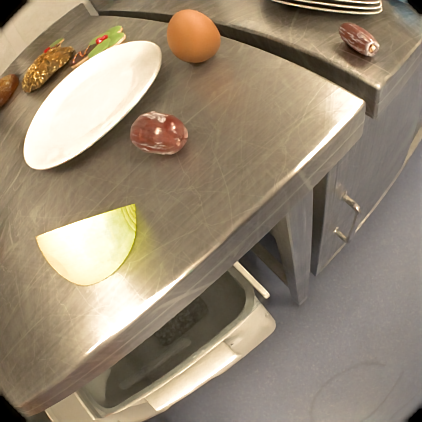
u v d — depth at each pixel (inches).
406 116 19.47
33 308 6.71
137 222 6.85
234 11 10.56
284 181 6.27
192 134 7.55
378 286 35.00
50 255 5.74
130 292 6.11
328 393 30.36
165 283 5.99
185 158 7.26
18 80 17.10
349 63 7.30
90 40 14.44
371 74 6.90
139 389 18.25
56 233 5.53
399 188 39.75
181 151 7.40
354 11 7.70
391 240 37.03
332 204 17.77
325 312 36.03
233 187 6.51
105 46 11.89
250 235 6.78
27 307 6.80
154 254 6.35
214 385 35.53
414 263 34.21
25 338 6.36
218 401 34.17
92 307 6.21
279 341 36.15
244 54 8.62
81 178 8.18
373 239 38.08
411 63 7.50
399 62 6.88
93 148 8.62
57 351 5.92
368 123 13.46
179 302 6.70
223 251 6.39
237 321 13.14
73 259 5.74
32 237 7.88
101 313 6.08
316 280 38.37
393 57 7.02
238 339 17.61
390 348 30.19
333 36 8.11
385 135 17.39
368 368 30.09
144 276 6.19
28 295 6.97
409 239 35.99
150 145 6.88
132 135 7.02
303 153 6.39
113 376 17.15
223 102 7.78
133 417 22.75
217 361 13.78
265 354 35.85
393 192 39.86
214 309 21.94
